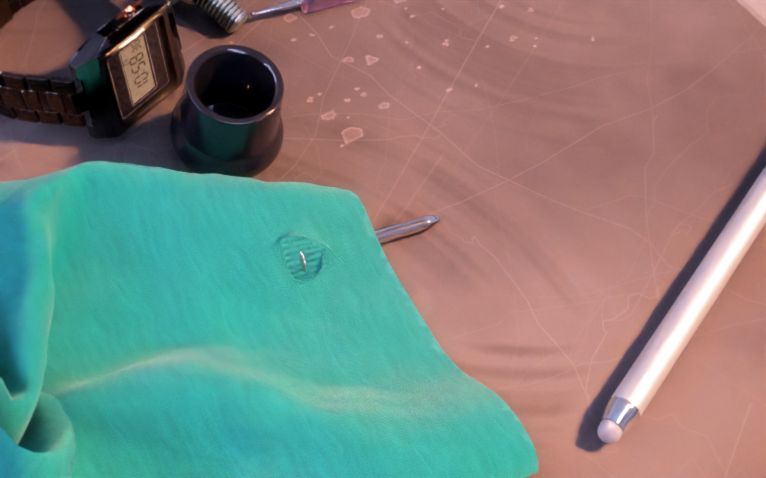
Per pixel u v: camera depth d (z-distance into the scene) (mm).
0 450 303
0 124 396
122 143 396
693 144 411
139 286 361
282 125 388
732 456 349
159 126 400
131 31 376
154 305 358
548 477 342
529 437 330
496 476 324
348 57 422
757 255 388
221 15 418
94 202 370
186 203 367
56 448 309
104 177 371
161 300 359
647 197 398
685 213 395
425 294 372
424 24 433
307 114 407
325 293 367
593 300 375
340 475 321
